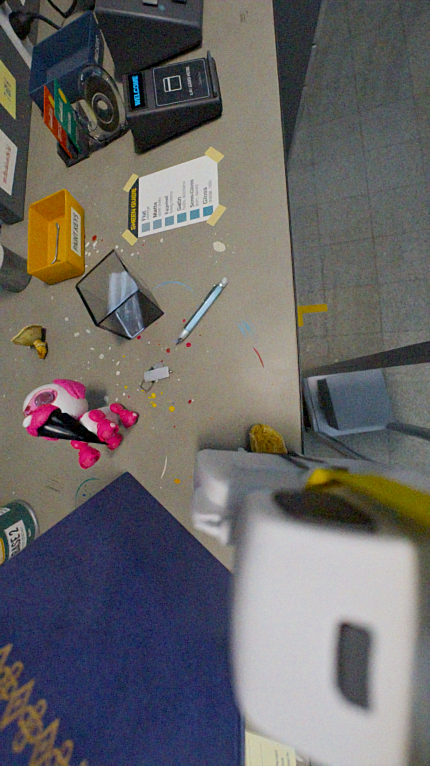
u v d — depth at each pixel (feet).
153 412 0.924
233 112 0.884
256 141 0.849
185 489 0.868
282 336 0.789
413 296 3.087
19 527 0.999
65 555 0.513
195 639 0.527
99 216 1.064
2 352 1.227
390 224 3.208
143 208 0.988
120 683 0.384
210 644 0.537
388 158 3.247
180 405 0.890
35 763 0.271
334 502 0.210
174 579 0.636
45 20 1.123
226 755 0.383
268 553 0.170
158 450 0.909
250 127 0.859
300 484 0.361
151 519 0.787
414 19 3.206
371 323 3.233
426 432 2.113
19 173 1.202
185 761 0.349
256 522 0.183
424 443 2.973
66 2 1.243
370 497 0.212
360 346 3.264
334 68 3.532
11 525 0.979
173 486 0.883
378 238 3.248
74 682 0.353
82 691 0.349
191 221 0.914
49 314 1.129
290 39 1.741
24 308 1.189
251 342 0.820
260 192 0.835
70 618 0.420
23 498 1.127
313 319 3.475
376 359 1.338
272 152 0.828
